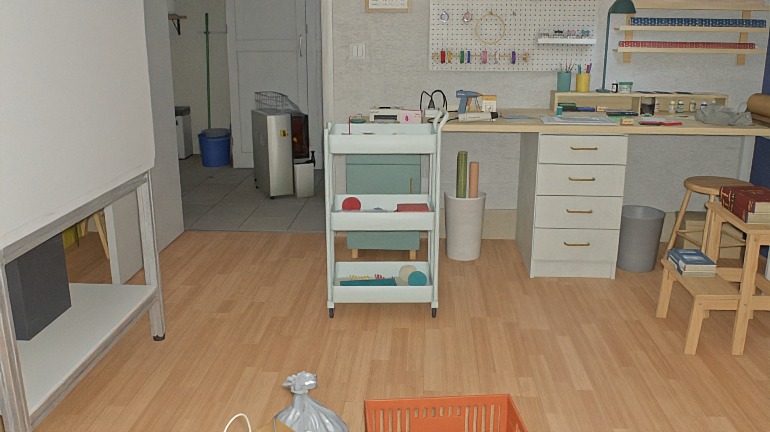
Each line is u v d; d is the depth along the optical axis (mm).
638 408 2219
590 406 2234
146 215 2557
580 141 3159
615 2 3259
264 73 5653
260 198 4891
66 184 1906
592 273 3367
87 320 2314
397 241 3572
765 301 2527
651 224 3347
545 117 3333
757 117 3415
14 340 1690
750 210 2480
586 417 2171
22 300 2121
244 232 4098
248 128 5784
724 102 3554
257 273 3429
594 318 2905
